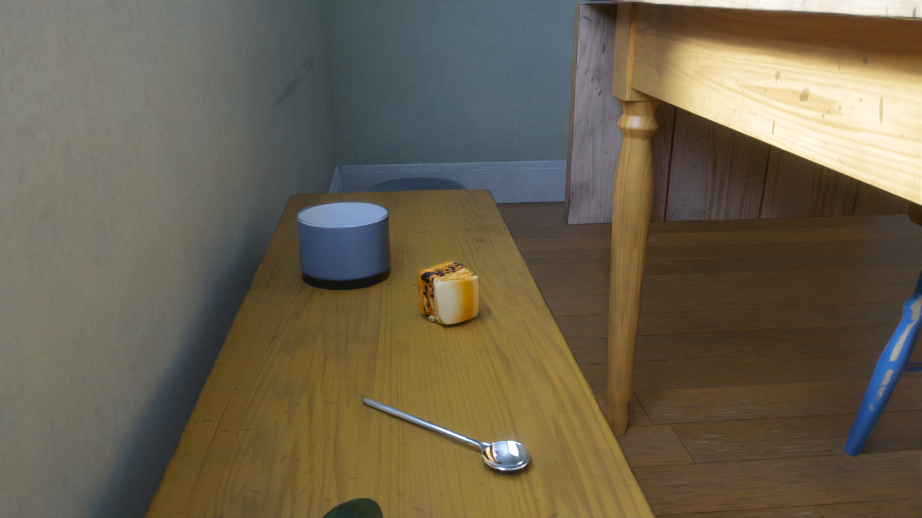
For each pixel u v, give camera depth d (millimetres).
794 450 1277
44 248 429
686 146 1250
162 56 666
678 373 1531
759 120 719
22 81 411
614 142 1235
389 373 599
